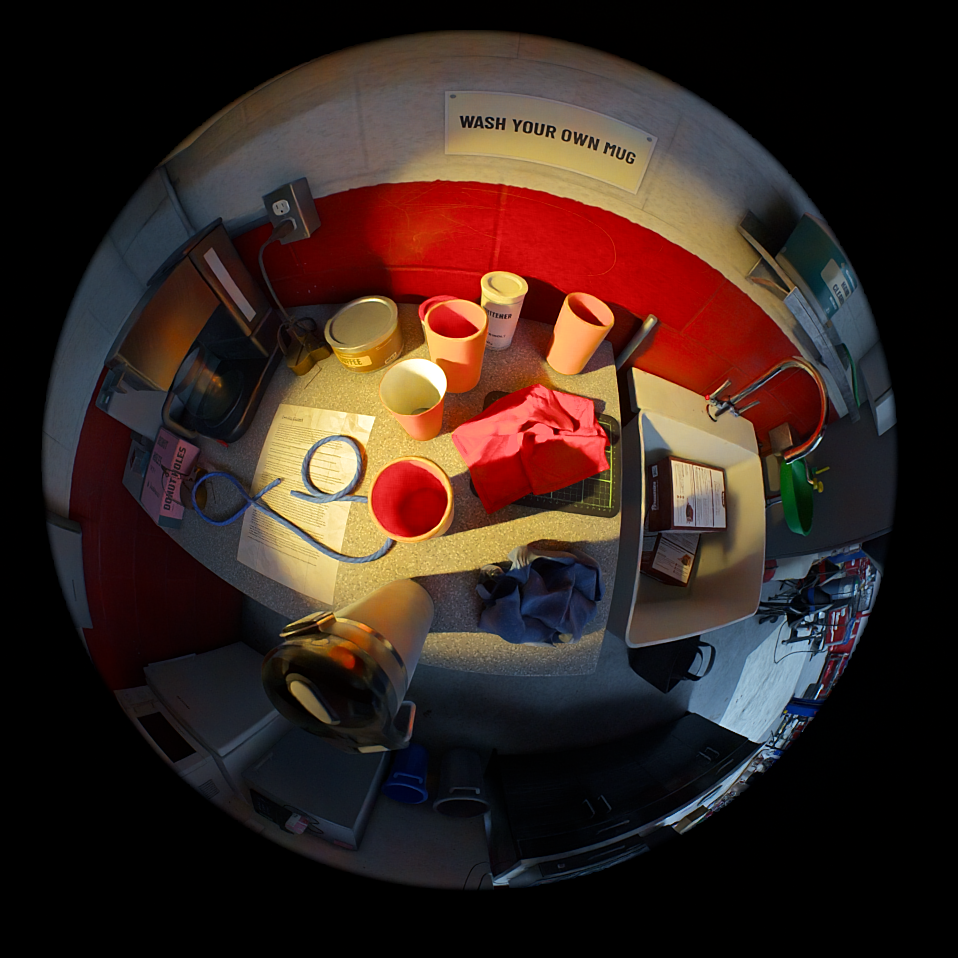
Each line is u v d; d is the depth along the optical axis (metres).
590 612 0.281
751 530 0.457
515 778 0.577
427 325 0.288
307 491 0.358
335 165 0.176
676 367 0.469
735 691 0.776
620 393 0.631
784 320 0.189
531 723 0.911
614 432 0.402
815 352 0.168
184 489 0.311
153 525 0.478
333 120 0.091
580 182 0.190
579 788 0.433
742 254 0.156
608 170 0.155
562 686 0.987
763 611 0.925
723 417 0.496
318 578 0.321
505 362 0.436
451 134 0.146
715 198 0.105
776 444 0.460
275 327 0.376
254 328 0.323
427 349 0.439
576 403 0.395
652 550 0.606
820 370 0.184
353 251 0.351
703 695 0.845
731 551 0.518
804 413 0.331
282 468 0.367
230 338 0.318
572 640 0.266
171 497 0.269
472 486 0.368
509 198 0.243
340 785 0.344
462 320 0.337
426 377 0.332
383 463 0.376
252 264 0.335
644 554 0.634
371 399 0.407
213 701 0.345
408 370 0.317
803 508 0.368
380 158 0.179
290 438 0.382
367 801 0.318
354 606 0.171
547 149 0.152
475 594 0.327
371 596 0.209
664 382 0.509
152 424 0.287
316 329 0.444
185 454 0.323
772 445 0.479
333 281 0.421
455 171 0.208
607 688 0.968
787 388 0.317
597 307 0.334
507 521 0.358
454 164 0.197
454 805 0.457
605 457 0.386
